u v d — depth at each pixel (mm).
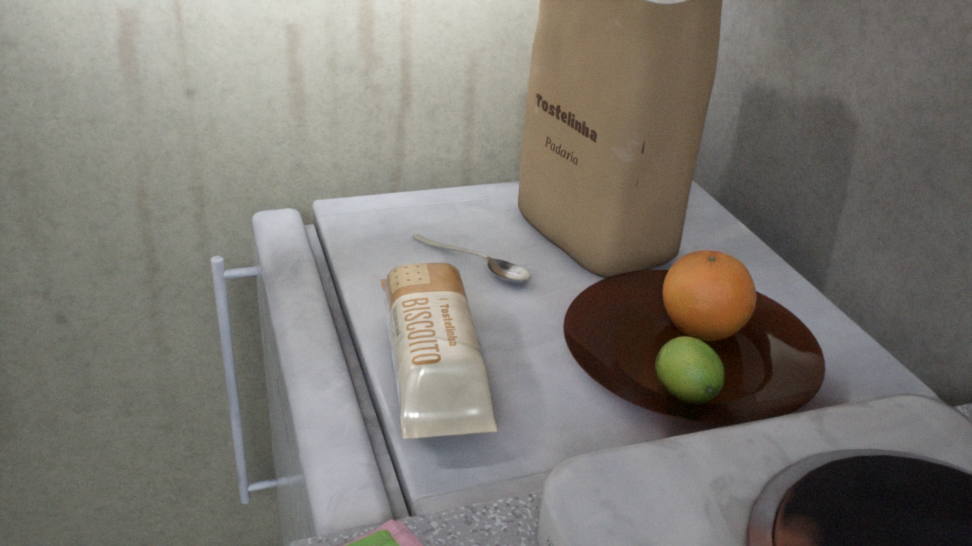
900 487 461
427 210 941
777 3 923
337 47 908
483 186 997
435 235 897
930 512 447
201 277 994
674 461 484
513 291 817
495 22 948
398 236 891
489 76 978
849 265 866
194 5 845
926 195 763
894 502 452
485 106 995
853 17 821
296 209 988
